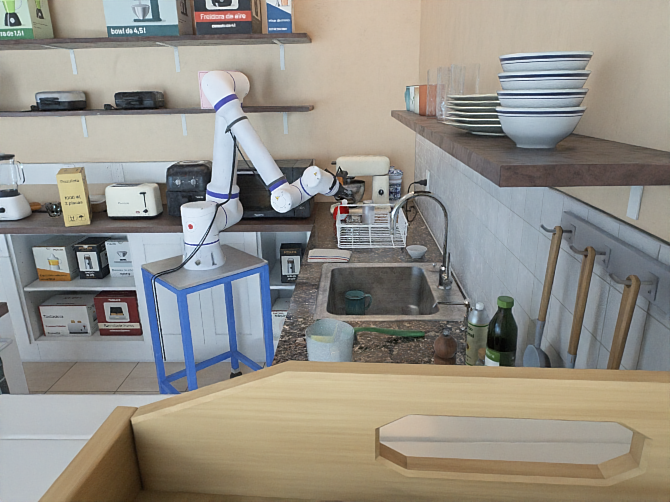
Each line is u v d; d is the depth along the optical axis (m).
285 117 3.065
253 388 0.166
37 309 3.054
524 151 0.647
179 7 2.640
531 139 0.668
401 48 2.927
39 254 2.968
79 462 0.156
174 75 3.016
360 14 2.877
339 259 2.082
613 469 0.169
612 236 0.736
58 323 3.051
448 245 1.729
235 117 2.083
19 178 3.185
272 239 3.174
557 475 0.169
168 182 2.784
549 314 0.986
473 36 1.623
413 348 1.374
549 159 0.571
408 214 2.852
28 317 2.973
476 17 1.582
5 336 1.735
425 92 1.523
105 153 3.177
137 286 2.887
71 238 3.121
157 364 2.474
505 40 1.285
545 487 0.169
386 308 2.031
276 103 3.047
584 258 0.744
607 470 0.170
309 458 0.173
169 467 0.180
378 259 2.103
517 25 1.191
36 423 0.237
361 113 3.049
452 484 0.172
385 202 2.851
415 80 2.979
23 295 2.929
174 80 3.025
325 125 3.078
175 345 3.051
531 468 0.173
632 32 0.702
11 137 3.165
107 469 0.162
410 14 2.869
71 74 3.034
